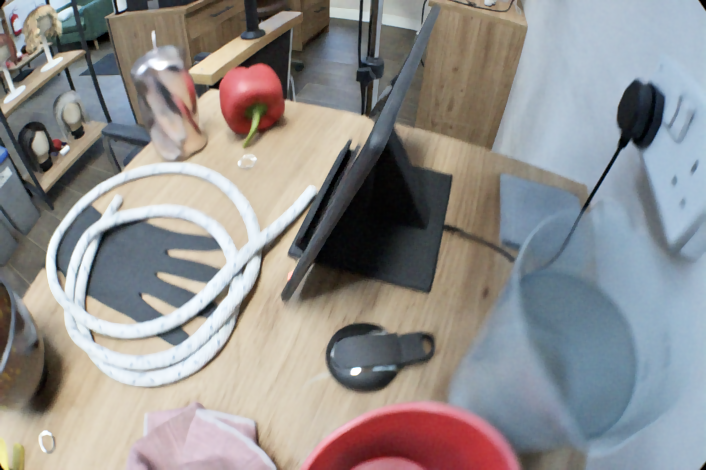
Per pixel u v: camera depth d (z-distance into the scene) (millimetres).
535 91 861
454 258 330
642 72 270
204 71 675
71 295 272
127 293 290
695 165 148
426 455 201
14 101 1093
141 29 1420
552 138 624
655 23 229
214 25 1546
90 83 2464
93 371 241
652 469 129
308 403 246
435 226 342
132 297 288
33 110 2283
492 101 1457
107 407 224
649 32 246
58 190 1624
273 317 288
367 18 3084
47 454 183
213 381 251
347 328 269
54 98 2372
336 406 246
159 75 311
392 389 255
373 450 204
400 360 251
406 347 258
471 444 160
